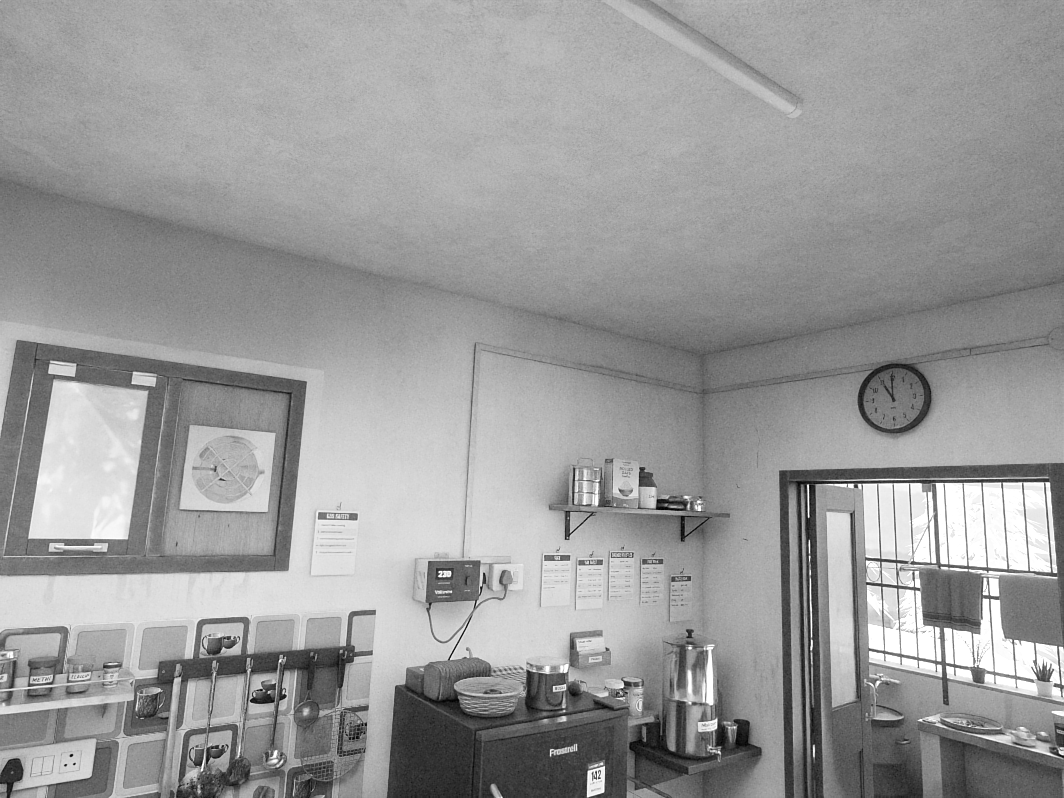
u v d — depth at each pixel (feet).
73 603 5.954
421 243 6.993
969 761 13.385
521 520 8.817
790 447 9.754
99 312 6.307
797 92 4.277
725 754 9.124
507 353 8.936
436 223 6.484
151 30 3.956
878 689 14.961
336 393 7.551
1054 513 7.101
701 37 3.794
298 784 6.862
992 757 13.084
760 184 5.468
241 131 5.004
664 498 9.638
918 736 14.187
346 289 7.753
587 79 4.236
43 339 6.033
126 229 6.511
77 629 5.934
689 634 9.428
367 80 4.339
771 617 9.649
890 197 5.594
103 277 6.356
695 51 3.812
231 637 6.645
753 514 10.112
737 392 10.637
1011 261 6.817
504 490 8.714
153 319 6.563
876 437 8.759
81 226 6.297
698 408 11.094
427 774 6.622
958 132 4.636
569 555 9.188
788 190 5.548
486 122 4.754
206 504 6.659
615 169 5.327
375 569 7.595
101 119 4.922
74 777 5.787
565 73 4.187
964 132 4.633
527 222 6.375
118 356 6.334
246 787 6.583
